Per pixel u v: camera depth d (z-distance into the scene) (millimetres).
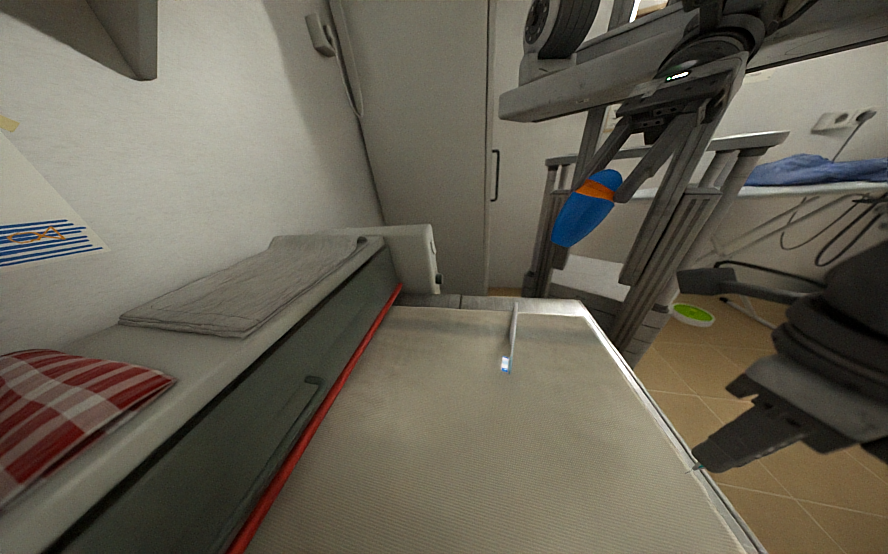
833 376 104
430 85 740
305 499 220
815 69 892
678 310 1343
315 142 644
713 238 1063
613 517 186
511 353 343
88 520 151
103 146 279
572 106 410
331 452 255
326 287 302
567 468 218
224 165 412
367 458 246
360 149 893
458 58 686
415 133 833
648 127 228
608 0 908
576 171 563
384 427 273
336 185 740
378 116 828
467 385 312
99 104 276
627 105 228
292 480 235
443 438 255
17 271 226
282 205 535
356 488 223
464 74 705
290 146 558
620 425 245
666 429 239
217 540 142
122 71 294
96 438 130
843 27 203
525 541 179
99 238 275
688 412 870
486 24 632
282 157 535
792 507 626
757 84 947
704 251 1367
